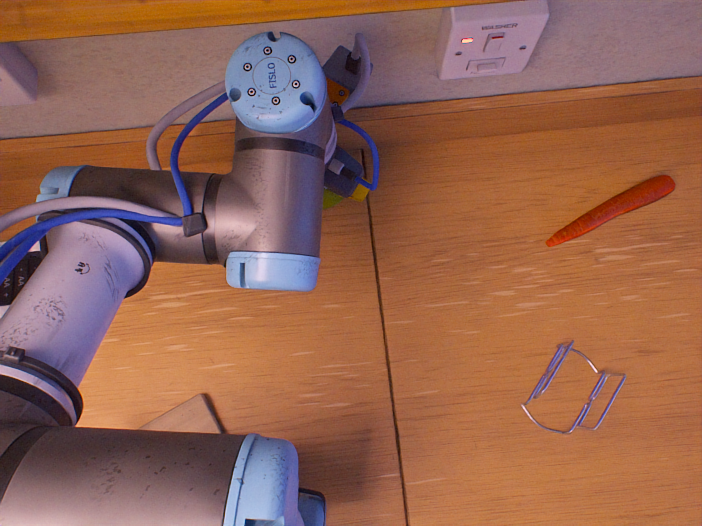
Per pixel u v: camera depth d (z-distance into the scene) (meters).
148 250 0.366
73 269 0.321
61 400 0.270
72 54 0.536
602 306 0.682
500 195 0.719
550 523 0.616
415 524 0.613
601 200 0.719
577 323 0.676
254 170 0.375
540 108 0.685
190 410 0.627
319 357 0.660
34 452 0.221
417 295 0.682
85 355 0.303
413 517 0.615
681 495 0.626
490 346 0.667
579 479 0.628
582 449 0.637
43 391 0.264
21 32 0.187
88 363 0.308
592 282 0.690
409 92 0.659
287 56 0.363
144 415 0.640
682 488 0.628
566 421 0.645
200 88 0.607
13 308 0.299
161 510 0.207
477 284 0.687
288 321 0.671
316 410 0.644
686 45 0.633
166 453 0.224
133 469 0.217
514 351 0.666
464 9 0.504
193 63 0.567
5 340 0.279
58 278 0.314
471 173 0.727
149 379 0.651
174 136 0.658
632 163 0.734
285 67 0.363
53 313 0.297
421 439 0.637
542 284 0.688
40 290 0.306
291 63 0.362
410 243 0.700
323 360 0.659
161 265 0.688
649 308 0.682
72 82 0.575
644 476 0.630
